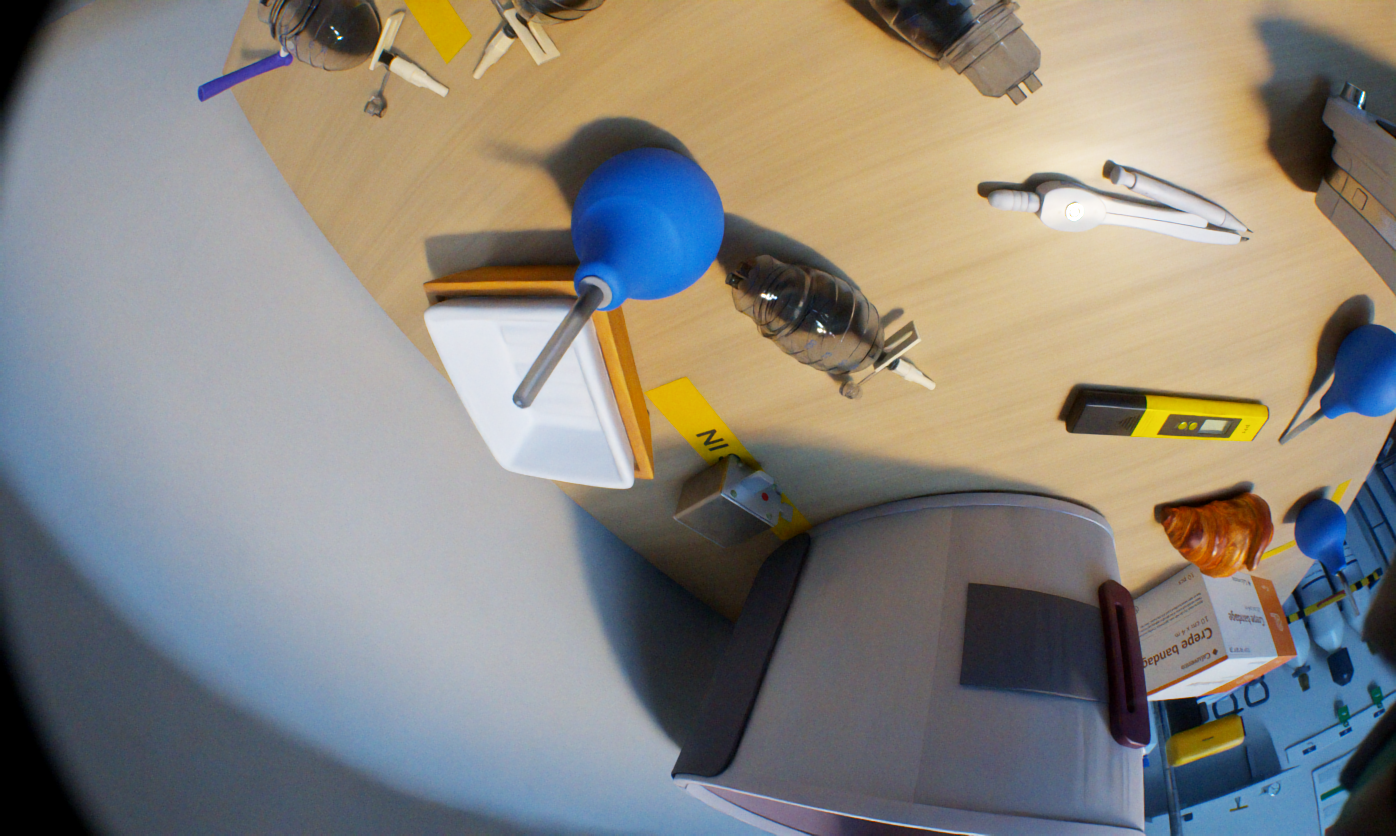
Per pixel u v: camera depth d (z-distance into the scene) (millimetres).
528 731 255
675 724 376
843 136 175
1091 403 237
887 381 254
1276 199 158
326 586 177
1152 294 203
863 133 174
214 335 144
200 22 102
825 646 249
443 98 164
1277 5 102
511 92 165
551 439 260
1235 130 144
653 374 263
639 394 256
